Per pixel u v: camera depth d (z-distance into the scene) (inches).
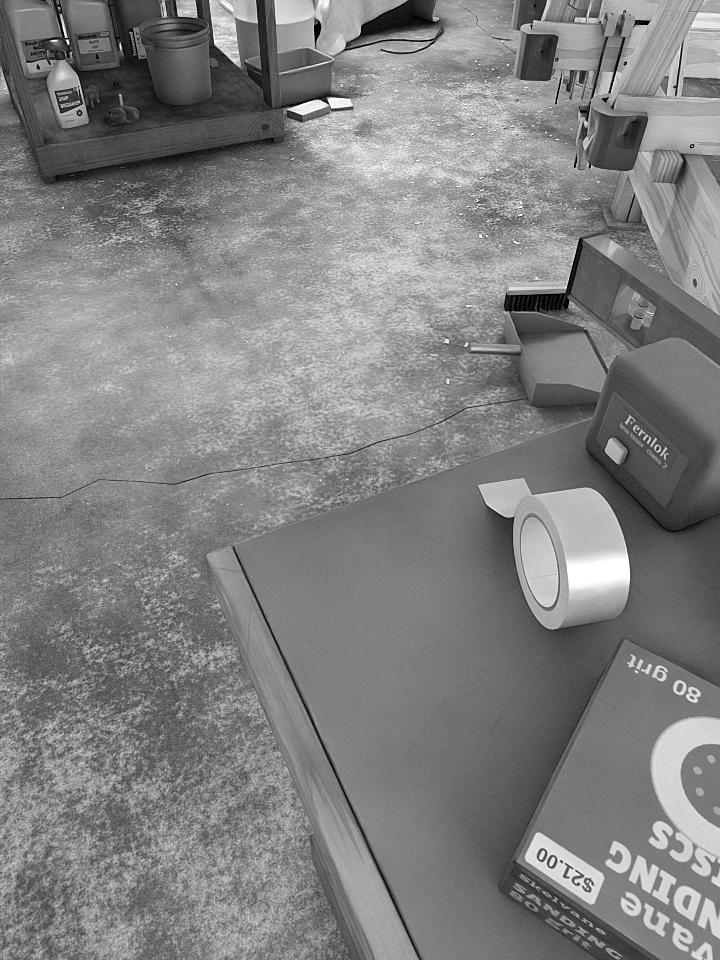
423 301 79.98
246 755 44.69
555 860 12.16
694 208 66.06
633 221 92.37
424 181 100.94
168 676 48.30
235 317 77.38
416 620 17.41
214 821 41.98
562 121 117.01
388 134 112.32
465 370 71.55
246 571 18.37
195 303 79.14
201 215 93.19
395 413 66.97
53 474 61.03
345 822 14.19
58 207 94.26
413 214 94.11
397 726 15.56
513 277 83.71
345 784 14.71
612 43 84.06
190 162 104.31
